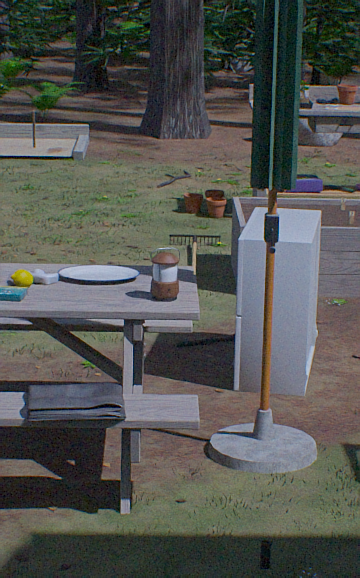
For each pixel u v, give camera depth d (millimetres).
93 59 17143
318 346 7498
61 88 16707
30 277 5712
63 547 5068
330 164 12988
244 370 6735
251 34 20656
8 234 9927
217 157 13226
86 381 6866
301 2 5465
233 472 5784
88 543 5105
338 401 6655
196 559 4996
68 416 5121
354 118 10284
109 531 5208
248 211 8937
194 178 12156
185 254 9451
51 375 6943
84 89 17995
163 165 12749
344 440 6161
